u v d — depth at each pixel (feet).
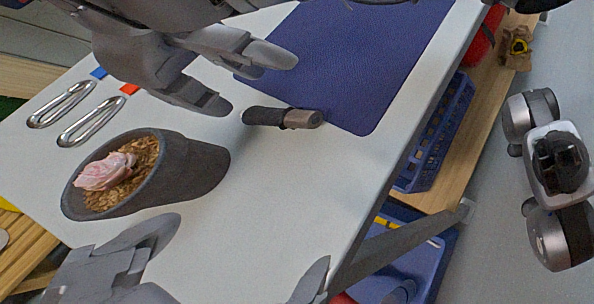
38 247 2.972
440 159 2.969
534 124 1.627
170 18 0.630
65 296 0.382
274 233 1.011
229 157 1.136
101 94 1.296
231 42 0.819
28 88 2.663
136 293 0.398
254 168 1.123
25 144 1.187
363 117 1.206
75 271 0.420
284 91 1.273
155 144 0.968
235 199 1.068
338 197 1.065
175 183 0.944
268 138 1.181
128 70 0.757
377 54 1.362
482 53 3.267
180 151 0.952
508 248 3.208
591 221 1.448
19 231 3.049
